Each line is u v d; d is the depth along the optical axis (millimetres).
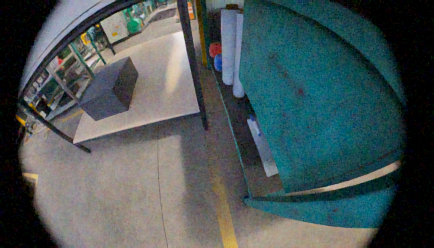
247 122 674
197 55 1447
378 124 56
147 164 788
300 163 212
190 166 773
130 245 487
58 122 1131
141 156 819
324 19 64
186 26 329
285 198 234
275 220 560
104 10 189
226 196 666
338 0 63
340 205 75
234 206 633
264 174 528
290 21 145
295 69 180
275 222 553
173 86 828
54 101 1105
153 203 653
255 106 403
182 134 893
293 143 231
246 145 608
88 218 537
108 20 1766
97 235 477
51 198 532
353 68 75
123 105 699
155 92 814
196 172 751
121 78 689
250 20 267
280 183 498
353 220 52
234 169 747
